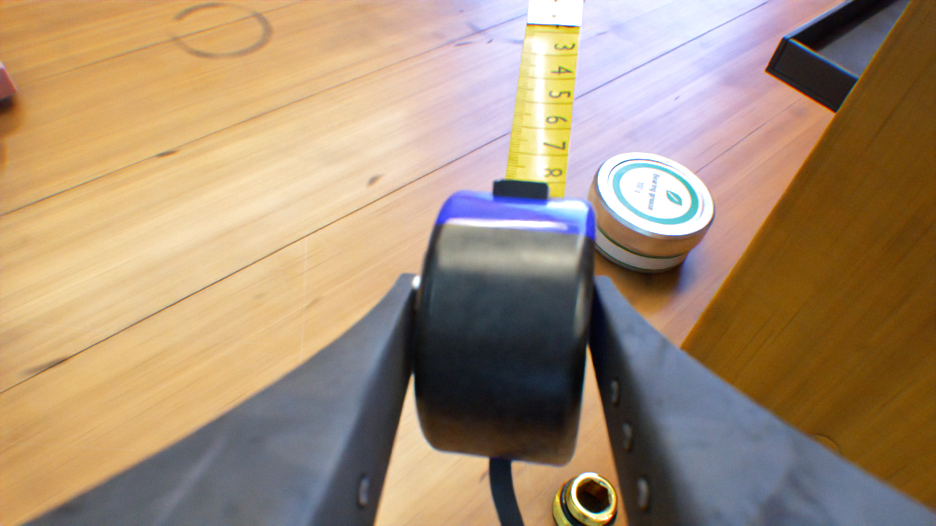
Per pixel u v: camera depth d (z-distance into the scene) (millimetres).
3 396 285
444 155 428
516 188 134
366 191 397
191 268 342
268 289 341
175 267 341
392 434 111
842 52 309
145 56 447
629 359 102
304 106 438
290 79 454
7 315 309
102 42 449
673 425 83
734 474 73
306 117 431
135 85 426
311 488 71
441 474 293
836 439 271
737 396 90
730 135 492
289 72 459
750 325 276
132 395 294
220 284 339
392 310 121
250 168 394
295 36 487
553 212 127
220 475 73
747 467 74
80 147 384
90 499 69
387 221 384
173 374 303
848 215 226
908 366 235
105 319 316
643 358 102
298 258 357
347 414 86
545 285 117
